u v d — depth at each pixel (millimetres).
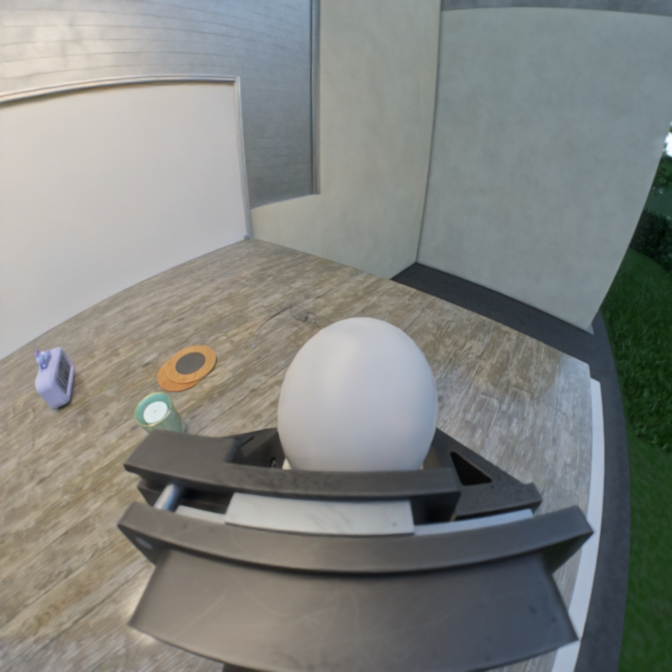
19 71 269
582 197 1505
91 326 616
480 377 488
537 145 1541
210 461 61
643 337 1862
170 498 55
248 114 888
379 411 77
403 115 1615
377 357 83
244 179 959
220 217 978
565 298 1990
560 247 1831
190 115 680
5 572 152
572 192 1544
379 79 1266
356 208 1694
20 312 509
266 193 1163
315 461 81
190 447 66
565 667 118
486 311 2169
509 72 1328
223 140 822
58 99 360
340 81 1085
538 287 2136
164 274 862
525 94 1362
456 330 608
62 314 629
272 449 99
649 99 782
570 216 1650
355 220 1743
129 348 545
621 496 825
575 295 1909
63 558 197
